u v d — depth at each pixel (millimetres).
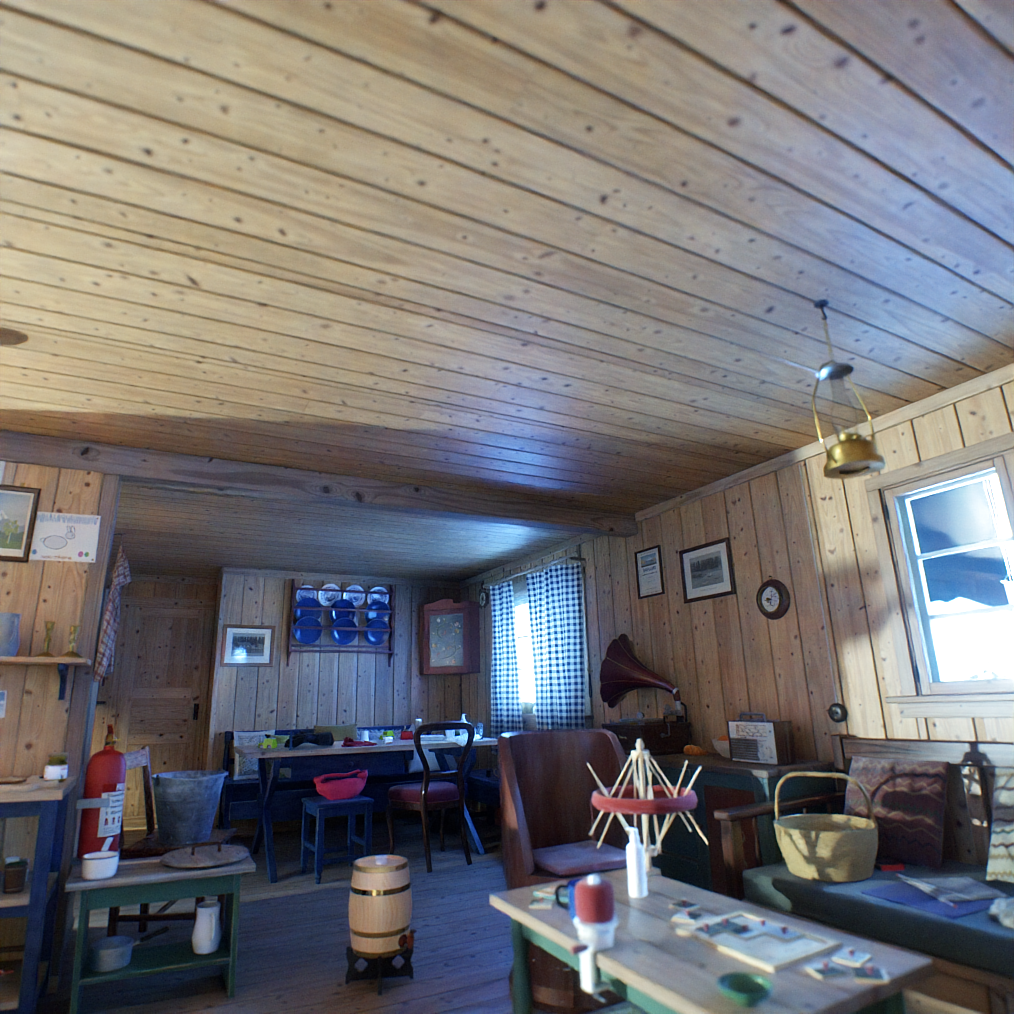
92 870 2184
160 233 1589
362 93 1231
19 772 2427
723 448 3143
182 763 5654
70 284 1767
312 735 4412
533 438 2963
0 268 1684
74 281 1755
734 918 1589
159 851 2718
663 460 3285
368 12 1077
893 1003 1267
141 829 5340
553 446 3064
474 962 2584
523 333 2095
